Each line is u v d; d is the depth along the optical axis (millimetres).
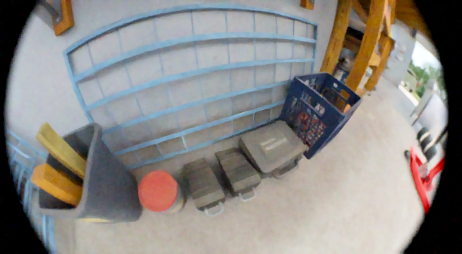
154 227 310
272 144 493
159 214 349
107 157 263
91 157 180
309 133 607
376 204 266
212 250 277
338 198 360
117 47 264
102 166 226
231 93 482
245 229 331
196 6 280
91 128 247
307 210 355
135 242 250
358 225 239
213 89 531
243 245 290
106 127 401
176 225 329
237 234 319
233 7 317
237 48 446
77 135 228
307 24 447
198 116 594
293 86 496
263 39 457
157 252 244
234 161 462
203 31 357
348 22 434
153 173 346
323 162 495
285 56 561
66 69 188
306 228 305
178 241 289
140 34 278
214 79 500
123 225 284
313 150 473
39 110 150
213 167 500
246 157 511
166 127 554
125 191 296
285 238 293
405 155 376
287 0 355
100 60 255
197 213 369
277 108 762
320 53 647
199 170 444
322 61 710
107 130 339
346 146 546
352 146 542
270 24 418
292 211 362
